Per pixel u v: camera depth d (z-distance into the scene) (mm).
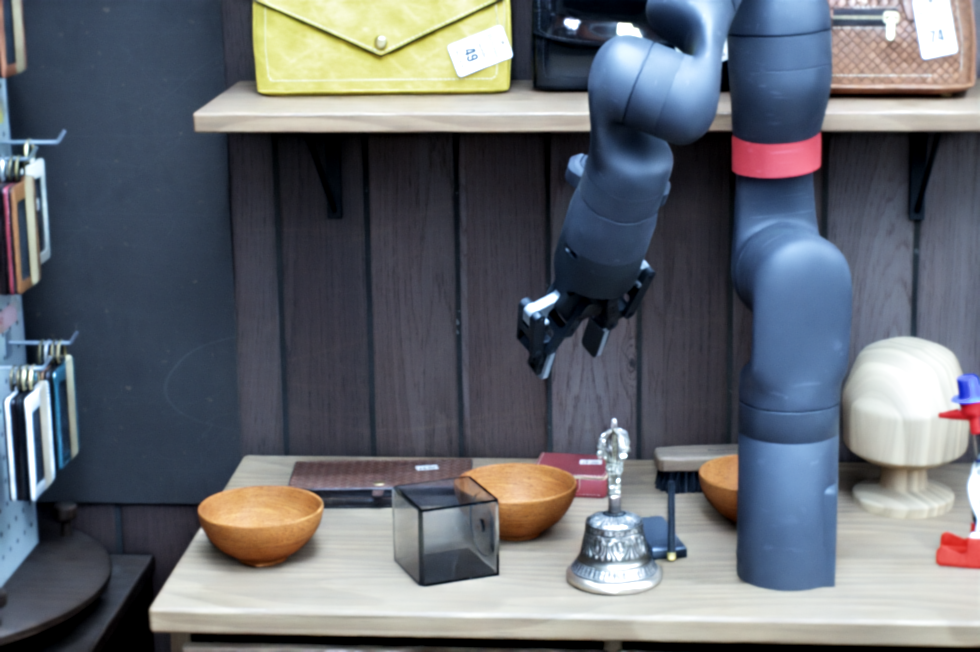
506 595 1966
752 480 1957
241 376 2372
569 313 1870
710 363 2325
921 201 2226
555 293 1858
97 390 2385
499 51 2144
